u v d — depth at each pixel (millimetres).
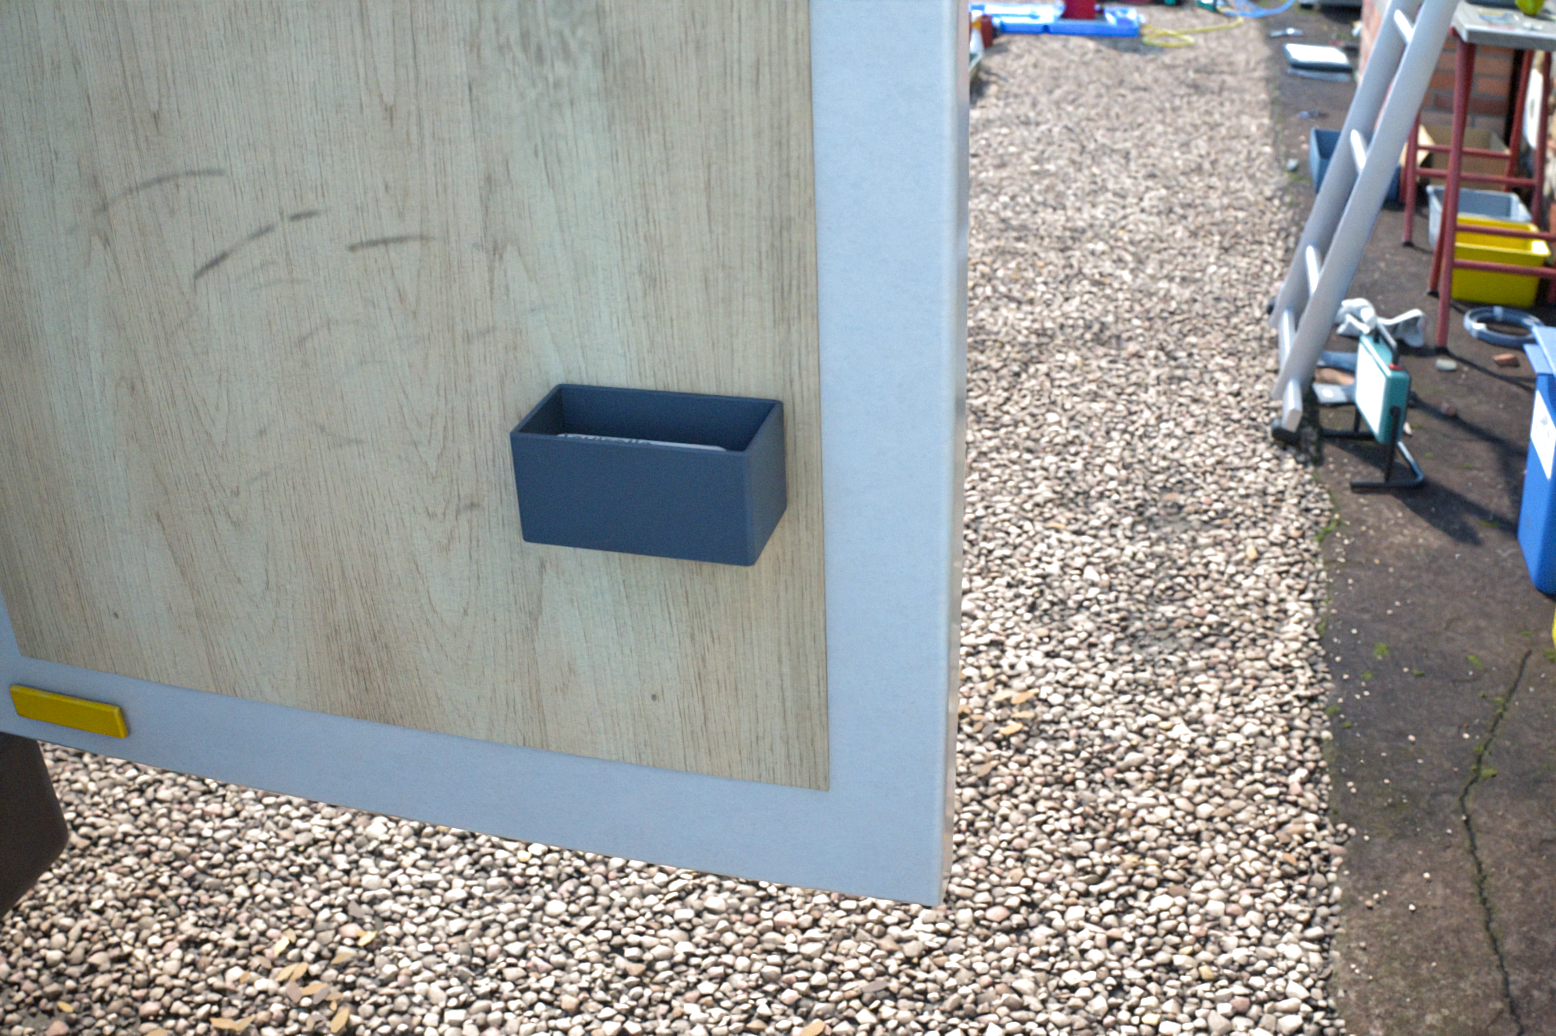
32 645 1177
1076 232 4135
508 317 915
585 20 815
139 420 1032
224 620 1098
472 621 1032
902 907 1861
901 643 954
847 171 823
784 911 1857
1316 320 2944
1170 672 2272
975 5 6996
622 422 923
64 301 1002
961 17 787
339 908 1873
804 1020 1710
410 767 1120
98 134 931
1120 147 4866
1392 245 3986
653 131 836
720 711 1011
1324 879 1860
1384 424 2713
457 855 1969
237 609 1089
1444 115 4569
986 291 3720
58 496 1089
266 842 1995
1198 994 1693
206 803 2073
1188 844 1931
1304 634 2364
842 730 998
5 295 1014
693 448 840
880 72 792
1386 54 3029
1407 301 3611
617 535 878
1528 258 3502
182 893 1894
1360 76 5627
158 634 1126
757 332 877
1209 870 1894
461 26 835
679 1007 1718
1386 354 2751
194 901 1888
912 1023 1684
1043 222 4202
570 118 845
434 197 890
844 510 921
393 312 935
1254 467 2857
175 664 1136
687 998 1733
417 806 1138
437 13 835
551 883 1925
